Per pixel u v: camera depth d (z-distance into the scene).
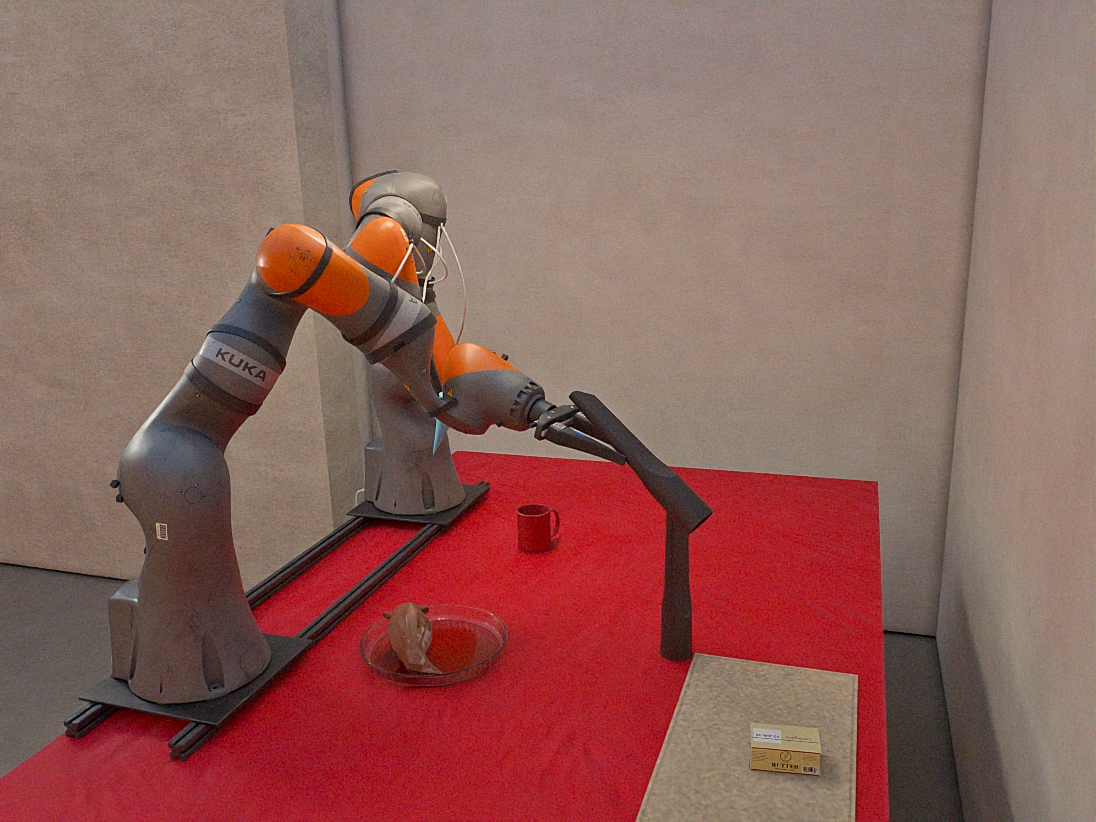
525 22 3.112
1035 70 1.937
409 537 2.315
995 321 2.292
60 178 3.439
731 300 3.141
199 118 3.193
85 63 3.277
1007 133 2.266
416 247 2.085
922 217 2.891
